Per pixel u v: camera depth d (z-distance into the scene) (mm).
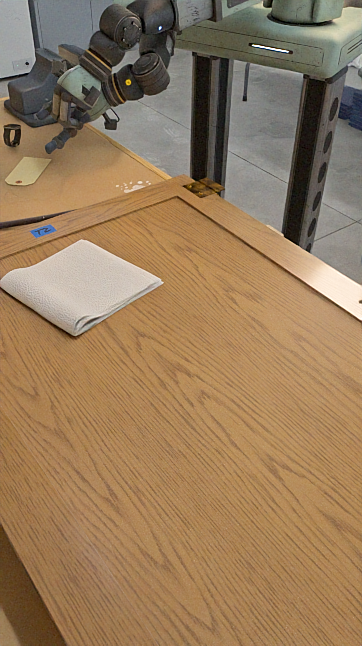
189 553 513
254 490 561
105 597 478
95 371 679
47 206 1067
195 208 958
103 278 805
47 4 4140
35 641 505
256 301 781
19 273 792
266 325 744
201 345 715
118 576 497
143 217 941
